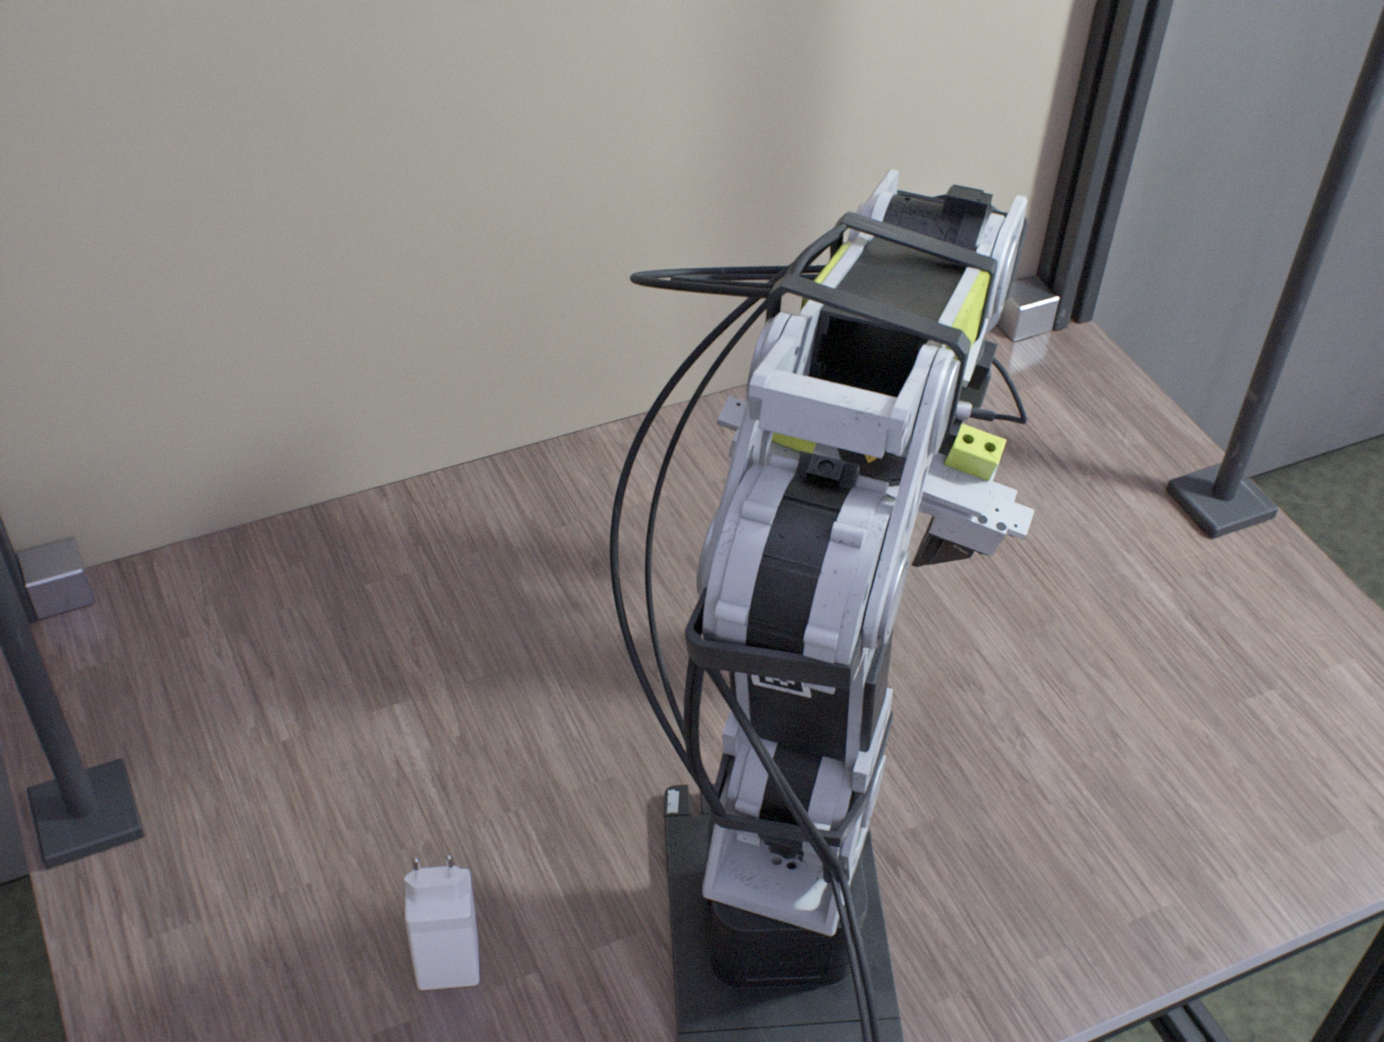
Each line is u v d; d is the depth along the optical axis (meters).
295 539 1.230
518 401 1.273
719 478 1.289
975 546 1.044
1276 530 1.267
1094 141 1.297
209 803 1.065
